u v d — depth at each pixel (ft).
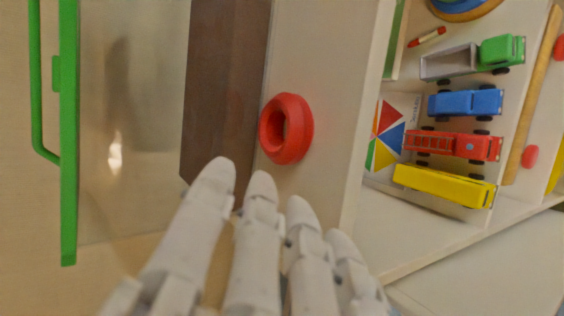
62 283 1.182
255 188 0.358
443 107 1.185
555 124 1.665
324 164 0.608
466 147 1.084
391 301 0.857
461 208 1.233
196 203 0.258
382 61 0.536
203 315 0.167
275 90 0.765
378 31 0.510
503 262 1.199
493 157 1.079
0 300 1.072
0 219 1.019
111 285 1.301
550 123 1.683
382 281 0.730
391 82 1.518
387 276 0.740
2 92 0.949
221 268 1.647
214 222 0.252
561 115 1.644
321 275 0.271
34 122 0.811
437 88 1.320
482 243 1.376
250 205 0.307
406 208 1.310
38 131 0.821
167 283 0.177
